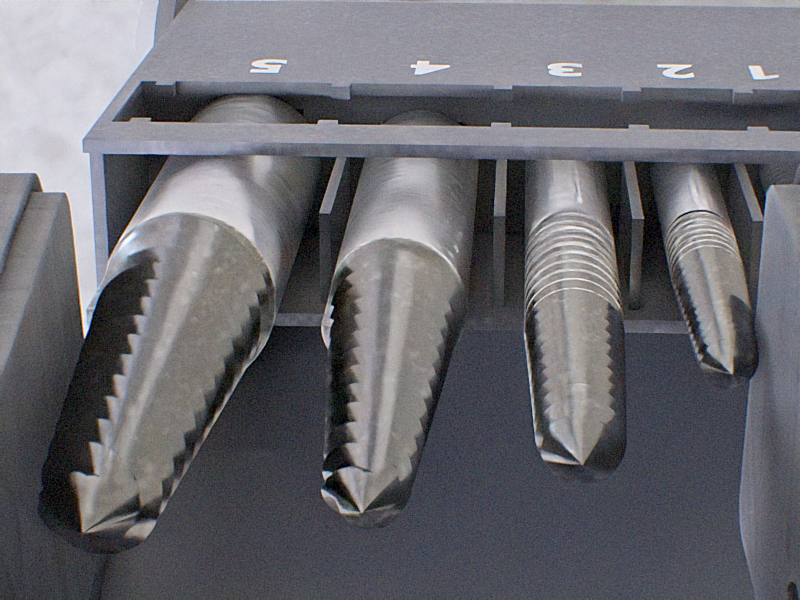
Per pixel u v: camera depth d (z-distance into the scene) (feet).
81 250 0.741
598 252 0.484
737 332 0.443
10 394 0.380
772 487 0.441
